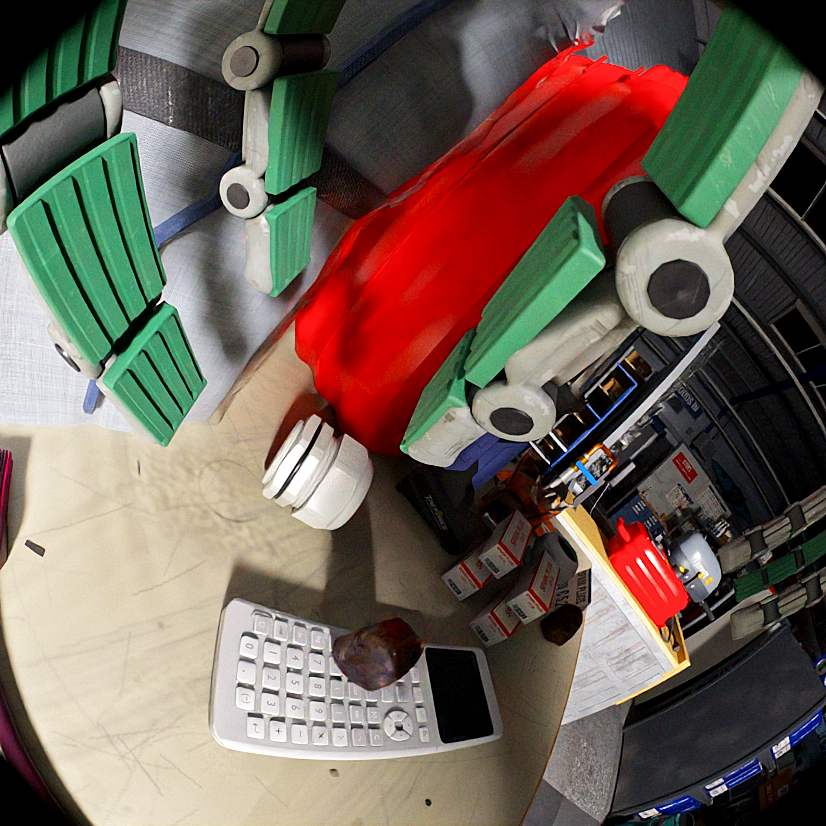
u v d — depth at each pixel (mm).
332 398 322
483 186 219
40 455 99
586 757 1111
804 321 3311
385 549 257
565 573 336
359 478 202
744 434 8374
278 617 143
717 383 8982
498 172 212
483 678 192
